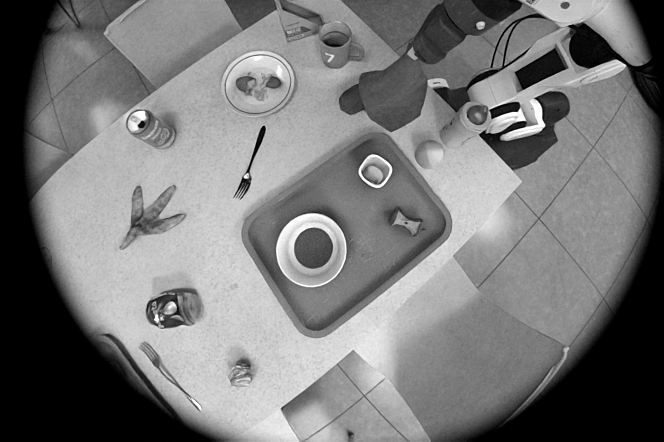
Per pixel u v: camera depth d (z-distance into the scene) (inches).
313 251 23.29
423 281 23.34
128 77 61.47
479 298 33.25
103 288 22.35
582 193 54.96
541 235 52.39
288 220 24.53
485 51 64.88
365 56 29.83
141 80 61.25
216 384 20.47
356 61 29.63
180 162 26.06
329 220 22.27
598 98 62.00
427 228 24.51
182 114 27.53
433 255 23.98
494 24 14.50
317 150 26.64
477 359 27.49
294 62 29.47
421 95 27.96
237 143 26.72
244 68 28.80
